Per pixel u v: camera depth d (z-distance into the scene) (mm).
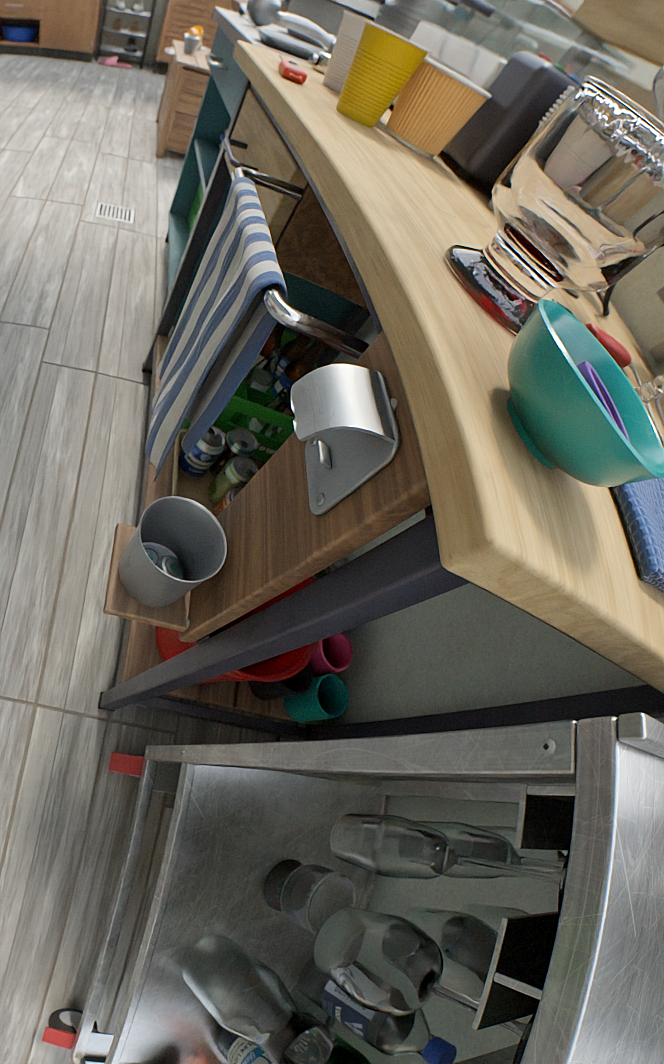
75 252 1163
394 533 645
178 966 523
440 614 523
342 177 155
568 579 98
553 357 75
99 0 1348
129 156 1371
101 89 1654
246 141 358
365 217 144
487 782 365
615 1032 62
